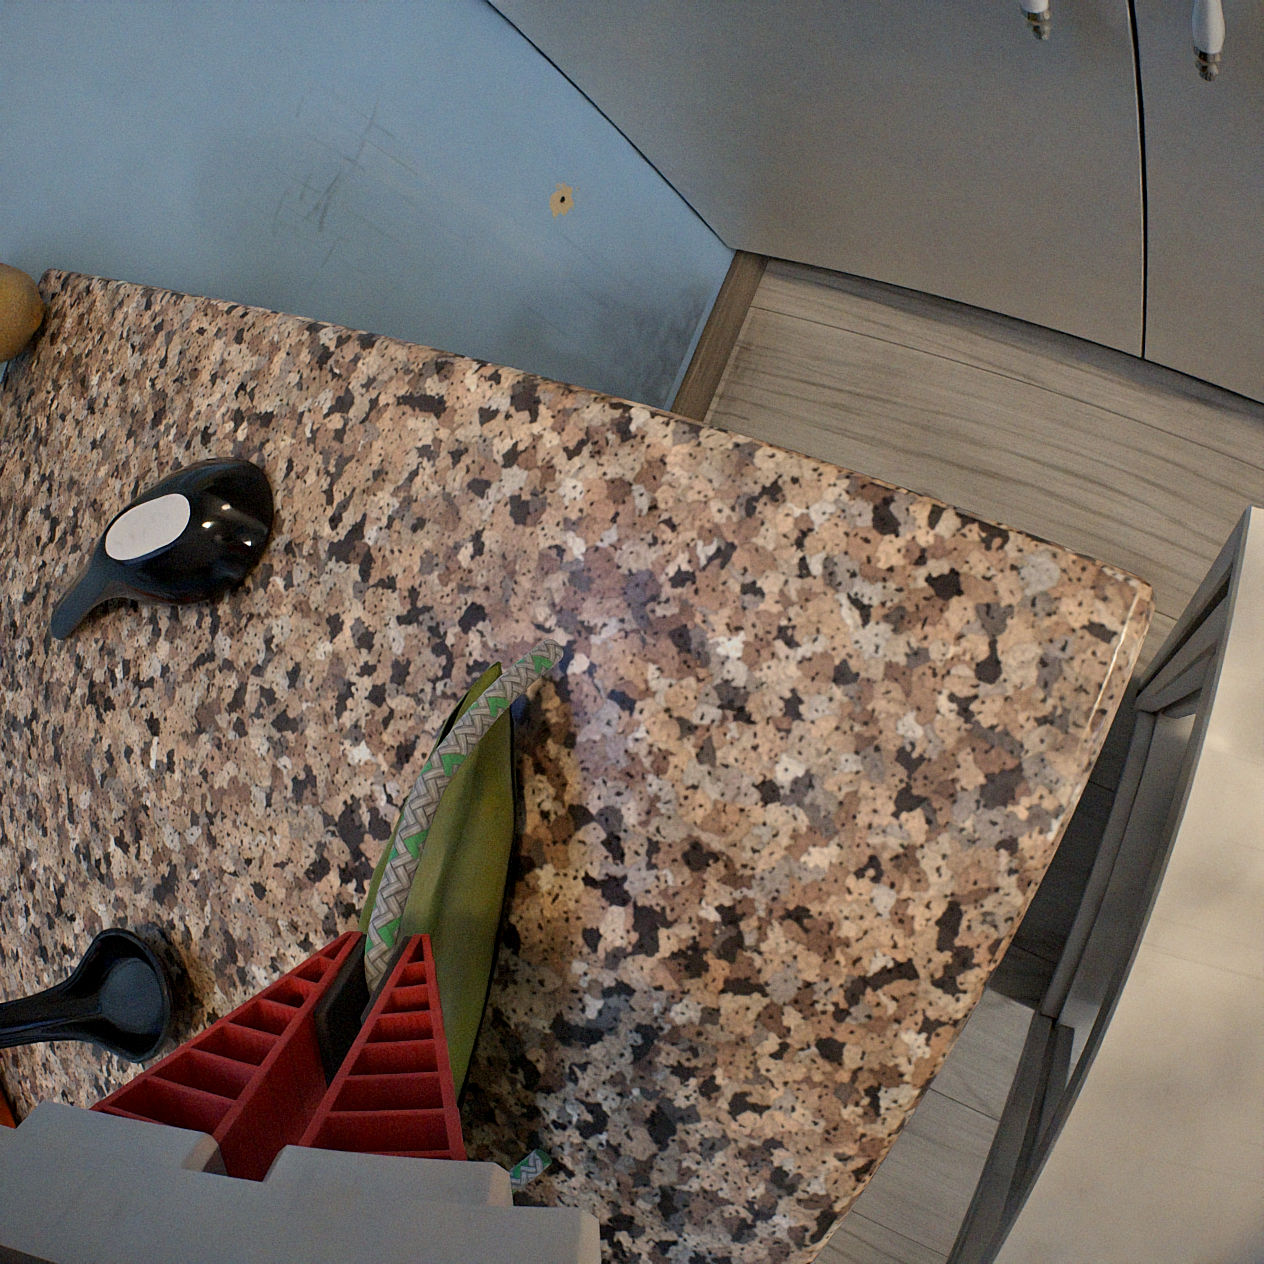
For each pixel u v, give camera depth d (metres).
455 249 0.738
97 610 0.320
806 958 0.188
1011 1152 0.487
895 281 0.950
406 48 0.603
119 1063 0.296
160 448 0.311
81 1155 0.074
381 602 0.250
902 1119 0.175
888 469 1.041
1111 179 0.551
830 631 0.194
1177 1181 0.209
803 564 0.198
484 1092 0.220
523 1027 0.217
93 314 0.355
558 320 0.881
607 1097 0.204
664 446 0.216
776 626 0.199
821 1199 0.178
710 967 0.197
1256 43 0.334
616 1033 0.205
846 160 0.717
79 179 0.454
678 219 0.969
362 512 0.257
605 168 0.842
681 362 1.085
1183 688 0.423
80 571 0.303
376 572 0.252
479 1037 0.222
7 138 0.401
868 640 0.190
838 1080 0.181
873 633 0.189
